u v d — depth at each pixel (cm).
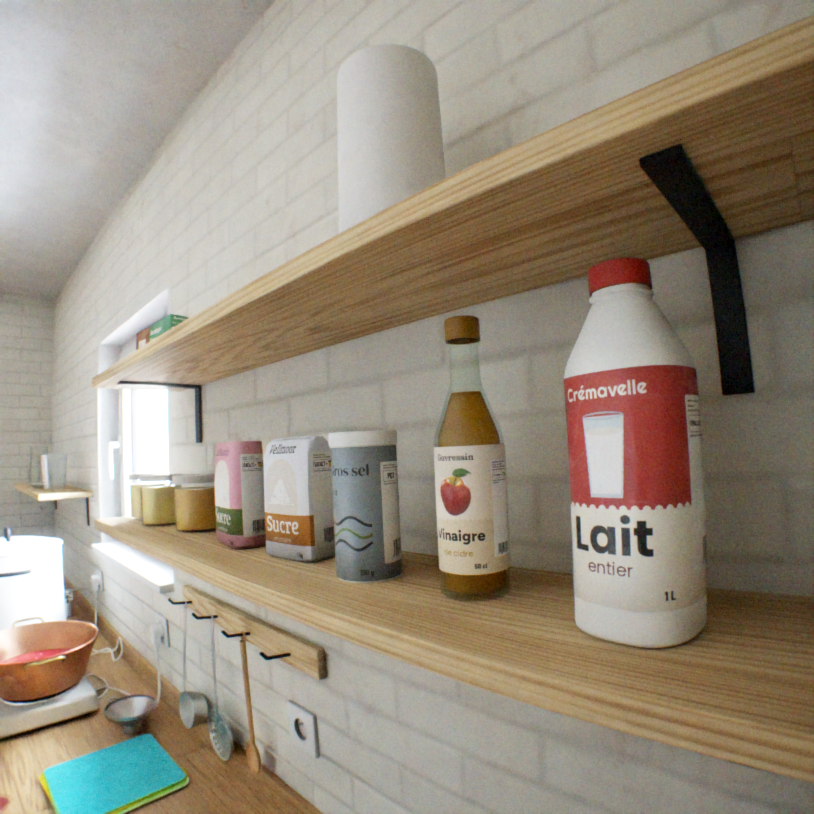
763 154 24.6
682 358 29.3
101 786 86.2
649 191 29.4
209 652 104.9
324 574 51.5
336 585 47.1
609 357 29.8
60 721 109.2
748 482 36.1
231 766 95.6
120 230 165.3
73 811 78.3
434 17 60.6
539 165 26.8
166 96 118.1
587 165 26.5
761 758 18.1
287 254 83.5
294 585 47.4
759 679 22.1
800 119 21.3
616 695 23.0
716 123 22.1
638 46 41.9
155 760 96.3
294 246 82.0
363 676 67.8
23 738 102.1
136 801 82.8
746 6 35.2
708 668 24.1
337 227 73.8
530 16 50.2
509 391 52.3
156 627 123.3
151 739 104.6
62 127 123.9
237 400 94.7
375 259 40.3
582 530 31.2
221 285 101.5
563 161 26.1
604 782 42.7
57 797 81.7
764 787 33.3
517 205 31.5
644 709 21.9
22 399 253.3
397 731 62.8
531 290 50.6
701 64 20.4
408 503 62.3
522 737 49.5
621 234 36.3
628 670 25.3
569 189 29.4
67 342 232.8
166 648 125.3
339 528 49.0
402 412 63.3
